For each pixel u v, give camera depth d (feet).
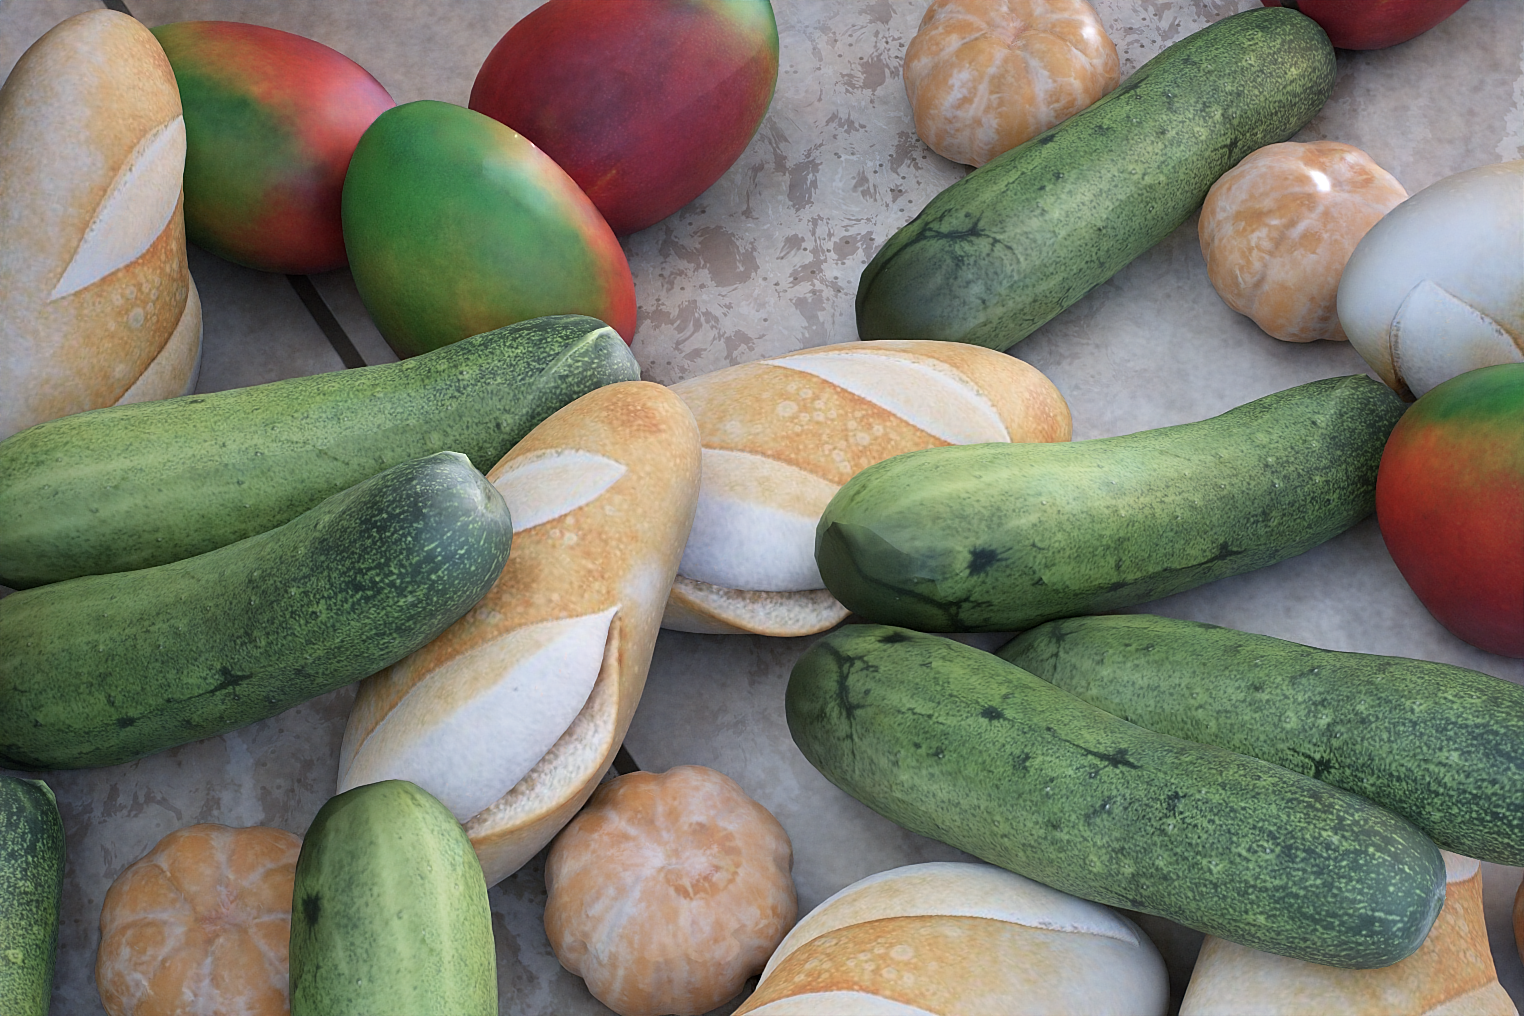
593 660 2.410
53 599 2.521
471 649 2.420
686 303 2.913
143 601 2.462
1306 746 2.321
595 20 2.828
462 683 2.405
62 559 2.553
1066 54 2.908
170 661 2.434
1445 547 2.565
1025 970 2.321
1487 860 2.288
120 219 2.638
